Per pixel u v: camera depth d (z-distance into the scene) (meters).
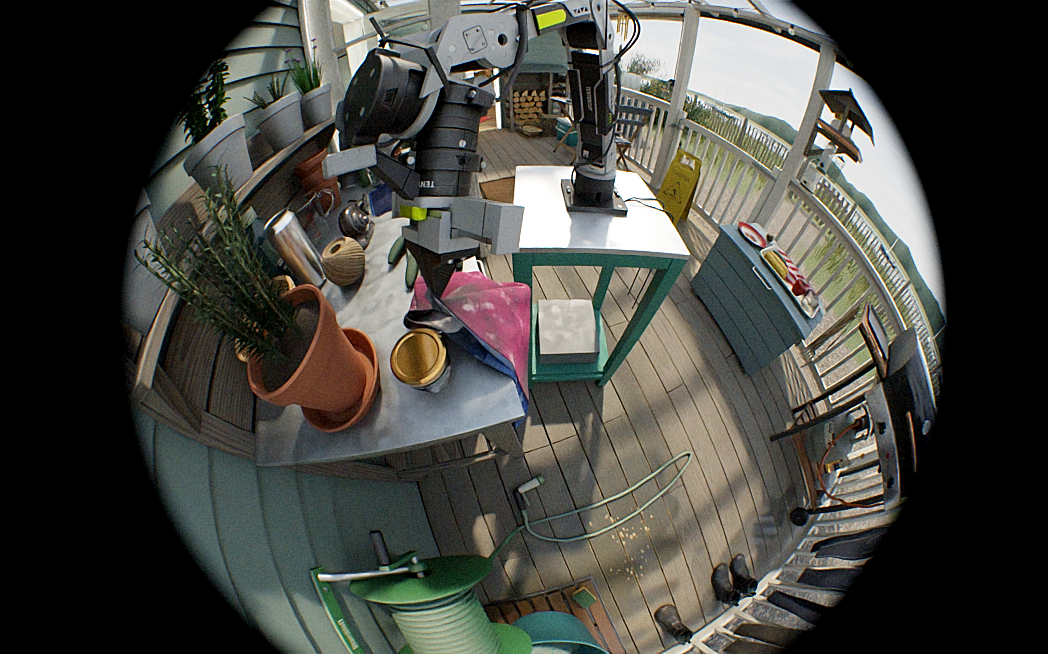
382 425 0.262
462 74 0.692
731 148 1.200
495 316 0.317
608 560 0.732
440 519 0.835
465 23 0.080
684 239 1.788
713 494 0.840
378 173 0.148
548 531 0.824
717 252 1.171
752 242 0.987
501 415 0.276
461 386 0.293
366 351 0.307
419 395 0.285
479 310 0.297
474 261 0.401
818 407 0.970
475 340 0.307
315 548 0.247
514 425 0.445
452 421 0.270
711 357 1.237
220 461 0.137
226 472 0.139
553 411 1.113
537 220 0.510
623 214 0.529
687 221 1.942
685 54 0.965
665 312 1.399
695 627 0.401
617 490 0.911
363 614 0.207
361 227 0.415
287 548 0.177
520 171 0.644
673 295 1.469
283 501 0.242
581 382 1.186
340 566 0.272
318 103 0.362
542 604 0.598
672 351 1.264
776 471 0.824
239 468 0.173
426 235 0.192
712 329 1.336
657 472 0.926
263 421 0.237
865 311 0.402
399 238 0.407
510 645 0.236
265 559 0.109
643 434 1.041
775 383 1.116
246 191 0.177
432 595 0.229
